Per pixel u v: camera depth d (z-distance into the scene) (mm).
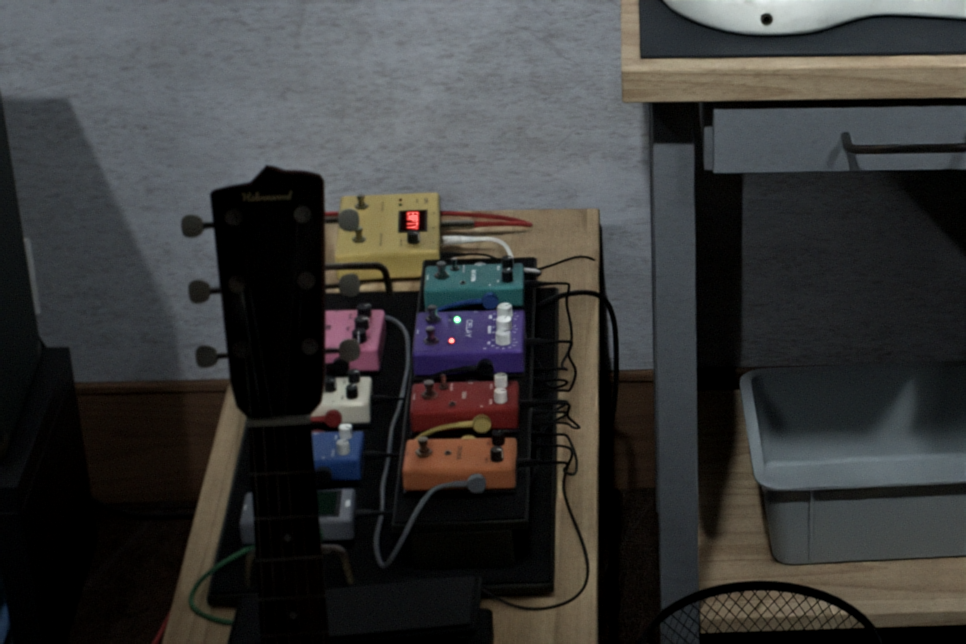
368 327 2865
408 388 2720
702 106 2653
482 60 3191
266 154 3230
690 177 2667
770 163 2623
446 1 3148
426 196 3196
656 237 2699
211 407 3395
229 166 3234
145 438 3410
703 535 3100
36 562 3030
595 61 3204
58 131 3192
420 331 2751
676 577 2918
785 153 2618
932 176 3324
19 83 3156
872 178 3318
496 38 3178
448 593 2387
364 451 2681
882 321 3426
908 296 3410
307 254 1795
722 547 3078
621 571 3341
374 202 3178
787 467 3234
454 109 3221
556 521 2639
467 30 3169
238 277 1788
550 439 2739
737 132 2602
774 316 3408
